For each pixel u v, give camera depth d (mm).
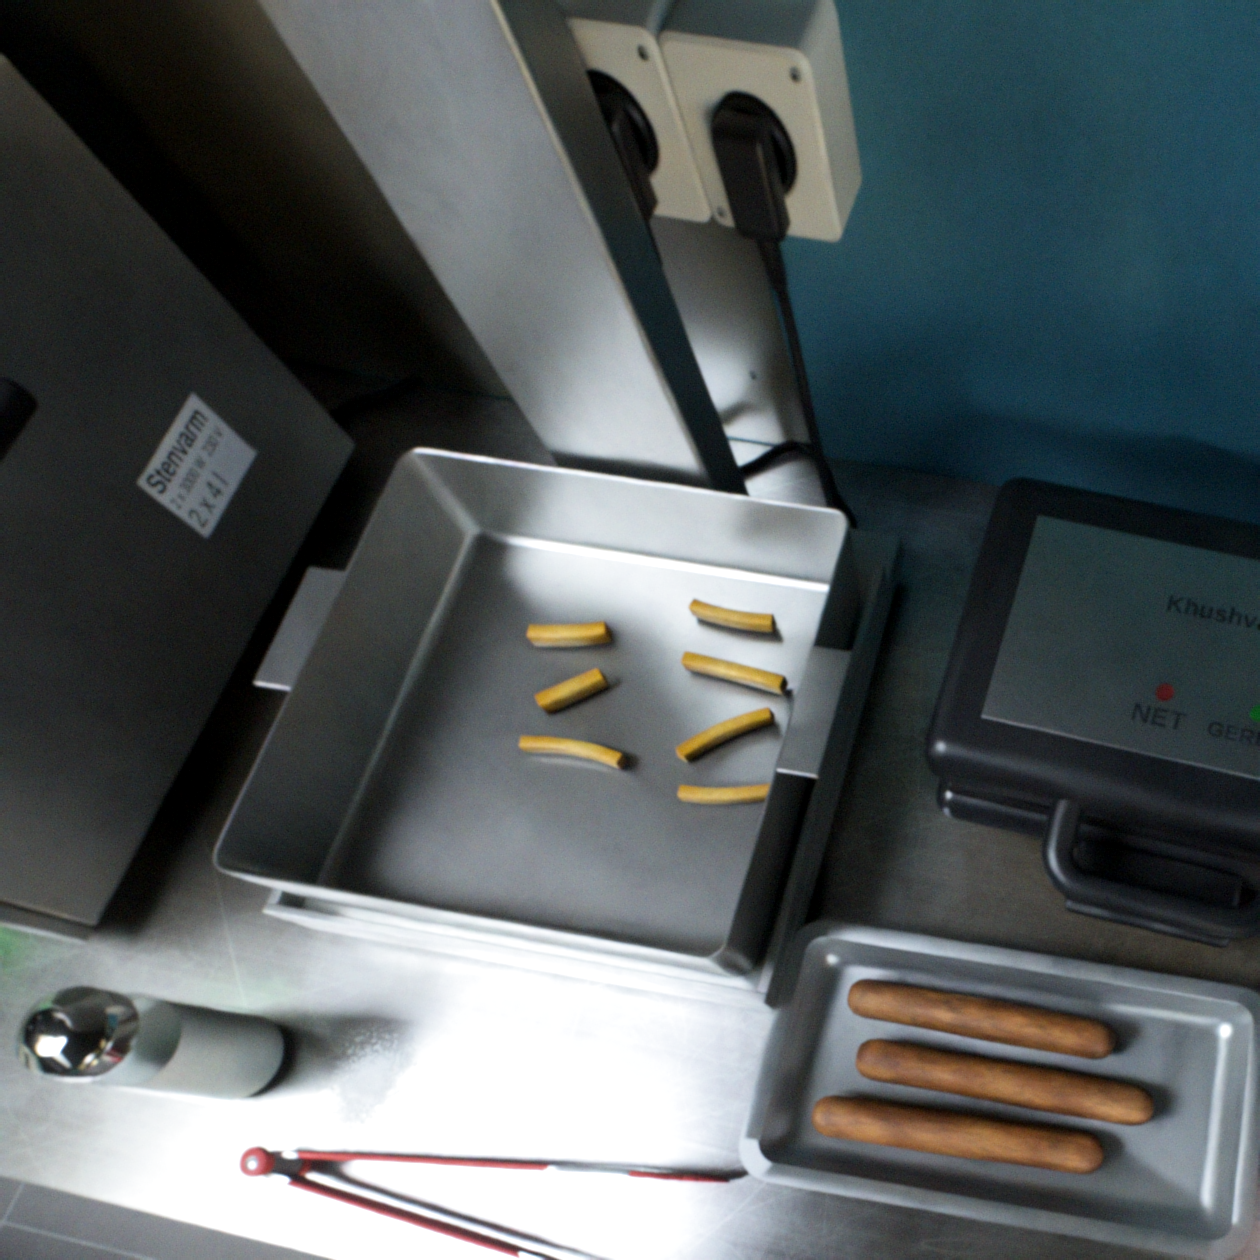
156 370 438
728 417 553
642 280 363
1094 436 508
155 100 434
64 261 394
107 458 426
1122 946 475
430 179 322
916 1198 416
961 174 388
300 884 392
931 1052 435
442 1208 441
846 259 437
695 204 389
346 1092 456
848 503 556
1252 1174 418
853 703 479
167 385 445
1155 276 412
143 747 471
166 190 482
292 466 518
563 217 327
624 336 374
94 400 416
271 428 501
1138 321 435
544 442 445
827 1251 434
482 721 479
